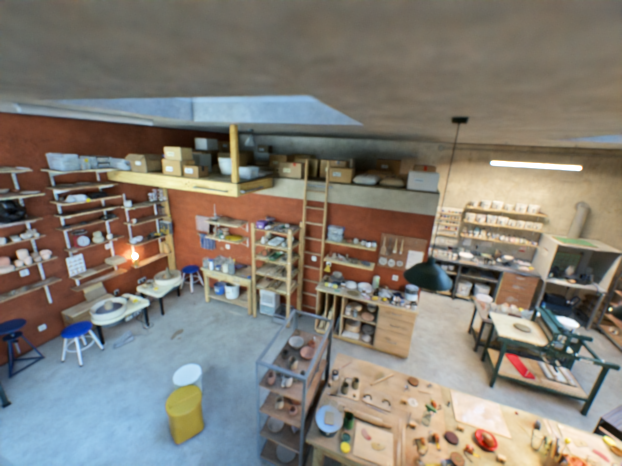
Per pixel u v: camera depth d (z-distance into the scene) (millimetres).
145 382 3381
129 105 2349
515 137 3005
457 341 4407
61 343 3936
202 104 2945
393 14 418
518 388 3575
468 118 1604
